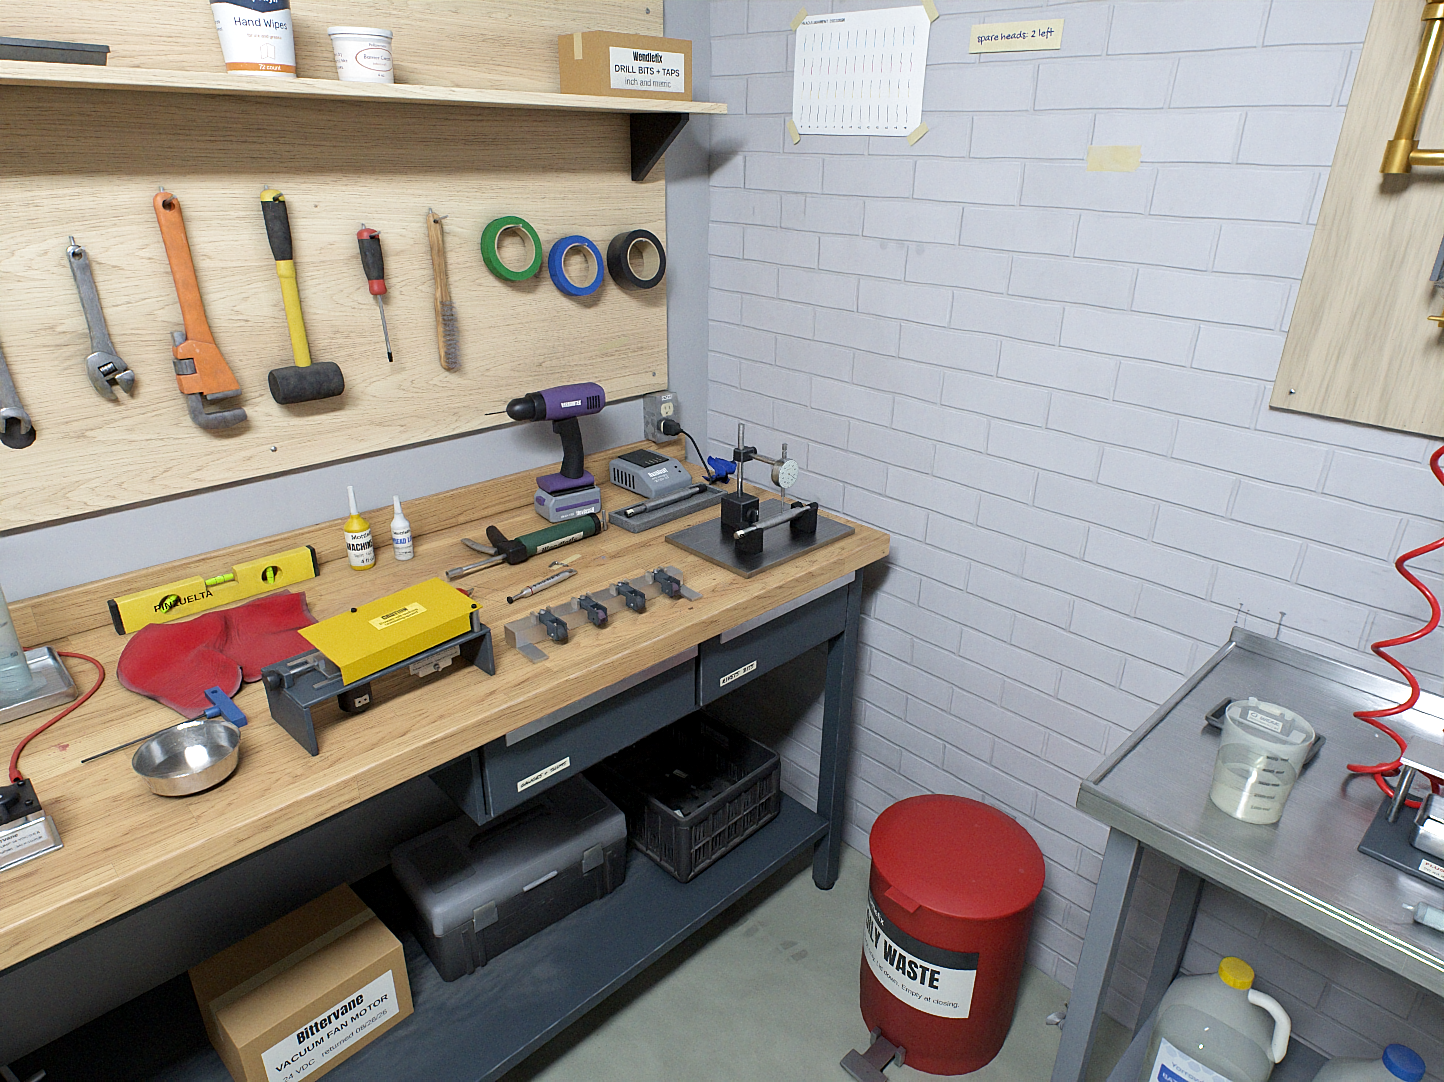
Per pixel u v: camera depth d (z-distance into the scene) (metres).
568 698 1.275
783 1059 1.710
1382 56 1.097
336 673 1.116
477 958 1.627
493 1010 1.559
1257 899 0.972
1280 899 0.954
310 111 1.365
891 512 1.855
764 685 2.304
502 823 1.700
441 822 1.977
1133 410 1.444
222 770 1.029
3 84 1.113
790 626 1.670
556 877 1.688
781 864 1.916
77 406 1.269
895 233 1.669
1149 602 1.512
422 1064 1.465
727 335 2.056
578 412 1.733
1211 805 1.070
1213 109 1.253
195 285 1.307
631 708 1.429
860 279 1.753
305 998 1.391
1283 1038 1.258
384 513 1.641
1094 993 1.216
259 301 1.394
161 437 1.355
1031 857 1.629
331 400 1.517
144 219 1.259
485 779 1.268
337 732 1.139
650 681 1.441
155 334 1.310
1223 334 1.321
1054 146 1.421
